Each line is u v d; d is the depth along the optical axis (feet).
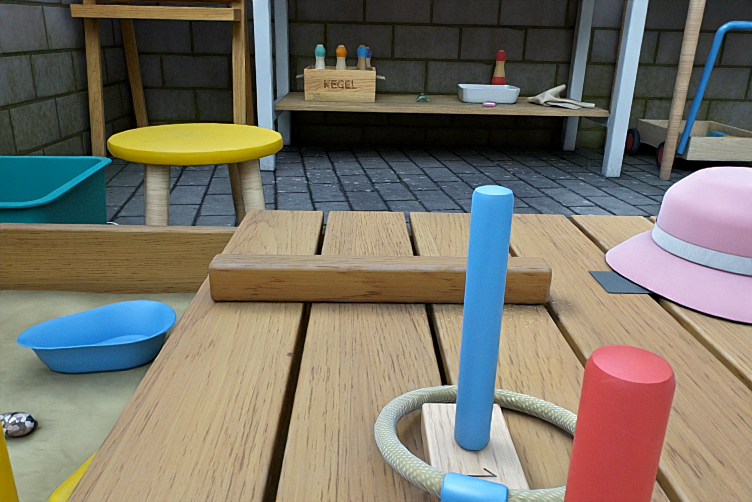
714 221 1.690
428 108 6.260
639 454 0.414
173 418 1.160
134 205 5.010
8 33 5.050
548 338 1.491
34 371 1.893
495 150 7.665
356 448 1.087
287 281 1.623
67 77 6.073
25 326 2.160
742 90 7.791
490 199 0.846
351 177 6.117
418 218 2.409
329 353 1.401
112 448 1.076
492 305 0.900
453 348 1.434
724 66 7.695
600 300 1.710
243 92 6.431
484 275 0.884
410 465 0.908
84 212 3.253
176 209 4.928
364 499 0.970
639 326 1.563
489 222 0.856
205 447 1.082
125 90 7.566
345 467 1.040
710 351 1.498
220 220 4.680
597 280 1.838
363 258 1.667
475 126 7.906
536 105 6.643
